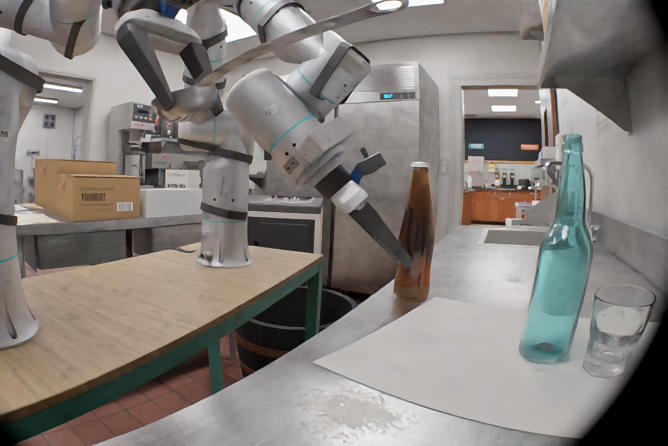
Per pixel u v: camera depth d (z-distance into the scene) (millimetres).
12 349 306
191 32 462
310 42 603
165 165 3647
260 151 4478
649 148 501
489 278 626
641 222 534
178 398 1359
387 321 452
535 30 1185
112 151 3374
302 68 613
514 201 7402
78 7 440
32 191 6948
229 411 240
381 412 240
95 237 1224
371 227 505
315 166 527
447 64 3243
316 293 1073
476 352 329
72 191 1087
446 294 553
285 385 291
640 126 553
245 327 1473
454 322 426
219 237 907
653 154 478
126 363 365
